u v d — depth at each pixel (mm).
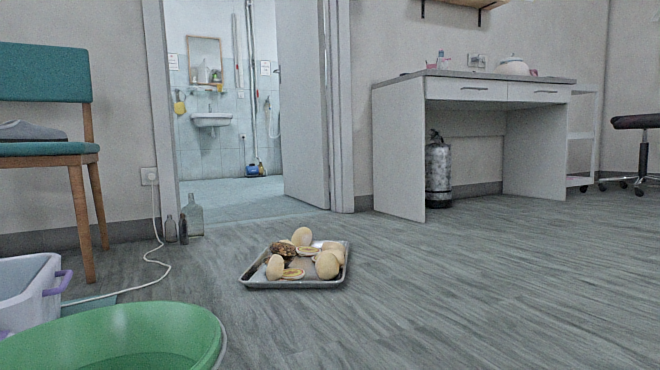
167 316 502
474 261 1285
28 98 1390
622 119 2621
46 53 1418
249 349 776
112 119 1651
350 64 2155
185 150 4713
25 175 1535
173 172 1770
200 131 4773
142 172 1714
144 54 1684
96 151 1399
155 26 1683
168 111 1737
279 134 5082
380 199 2240
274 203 2692
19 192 1531
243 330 856
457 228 1765
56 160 1128
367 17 2177
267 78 5101
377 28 2214
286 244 1289
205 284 1149
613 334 797
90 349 484
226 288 1111
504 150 2789
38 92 1403
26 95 1387
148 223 1753
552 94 2244
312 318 902
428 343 777
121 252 1541
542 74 2916
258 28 4986
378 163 2228
